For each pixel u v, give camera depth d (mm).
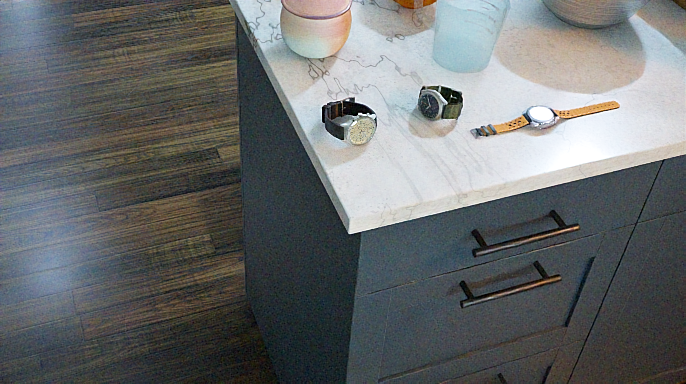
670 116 1223
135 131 2527
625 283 1459
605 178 1222
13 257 2150
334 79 1243
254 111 1570
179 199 2331
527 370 1551
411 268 1201
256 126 1581
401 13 1383
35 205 2285
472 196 1097
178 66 2772
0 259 2143
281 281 1662
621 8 1300
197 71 2758
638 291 1514
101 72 2726
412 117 1189
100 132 2515
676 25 1402
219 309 2067
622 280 1448
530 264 1308
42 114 2560
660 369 1790
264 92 1461
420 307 1293
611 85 1270
